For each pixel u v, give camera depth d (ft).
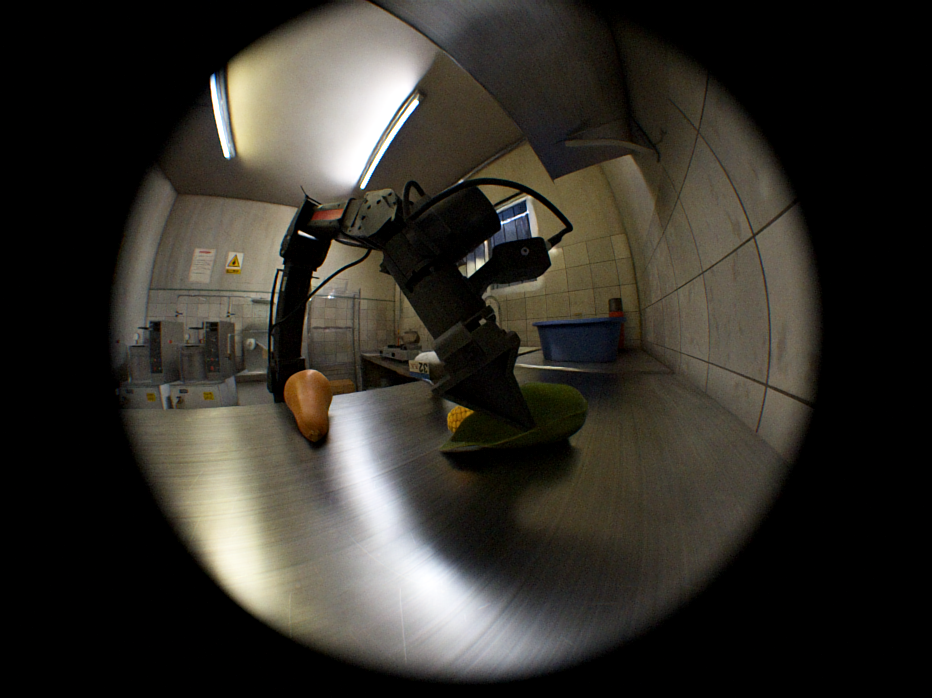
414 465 0.401
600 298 2.715
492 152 4.128
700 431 0.260
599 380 1.041
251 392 2.829
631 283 2.305
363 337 7.511
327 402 0.576
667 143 0.335
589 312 2.868
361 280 7.484
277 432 0.404
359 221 0.524
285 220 4.702
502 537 0.190
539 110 0.678
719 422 0.237
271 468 0.245
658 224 0.891
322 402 0.533
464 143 3.795
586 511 0.206
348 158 3.630
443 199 0.417
